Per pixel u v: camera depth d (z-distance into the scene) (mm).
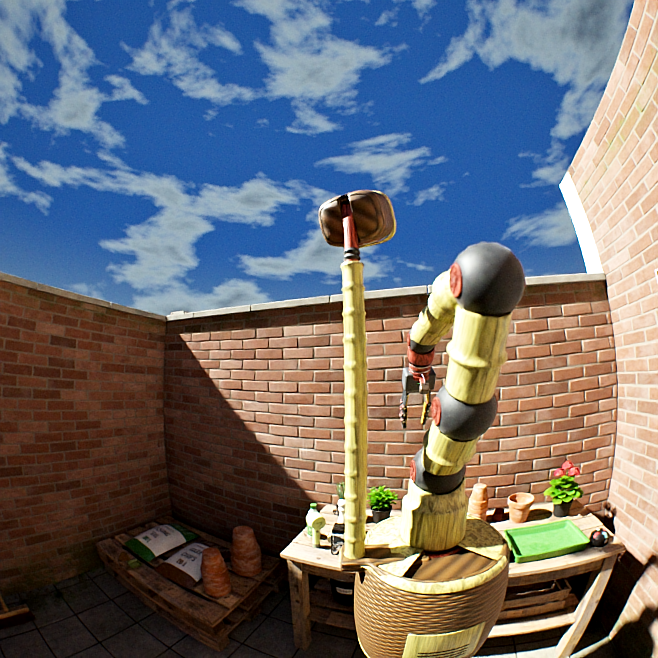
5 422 920
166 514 1966
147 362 2139
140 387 2034
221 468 1909
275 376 1874
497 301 312
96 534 1276
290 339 1880
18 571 577
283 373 1858
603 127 790
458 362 377
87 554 1129
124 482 1677
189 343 2228
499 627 627
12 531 694
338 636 966
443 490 497
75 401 1453
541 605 619
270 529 1676
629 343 953
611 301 1121
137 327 2072
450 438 432
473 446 435
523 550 759
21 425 1024
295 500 1659
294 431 1753
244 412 1913
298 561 970
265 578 1425
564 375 1215
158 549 1337
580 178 1207
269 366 1906
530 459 1203
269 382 1882
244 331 2029
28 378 1138
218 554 1170
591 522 735
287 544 1608
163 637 747
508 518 1072
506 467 1247
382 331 1671
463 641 261
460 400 394
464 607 293
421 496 506
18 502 827
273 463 1764
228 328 2091
